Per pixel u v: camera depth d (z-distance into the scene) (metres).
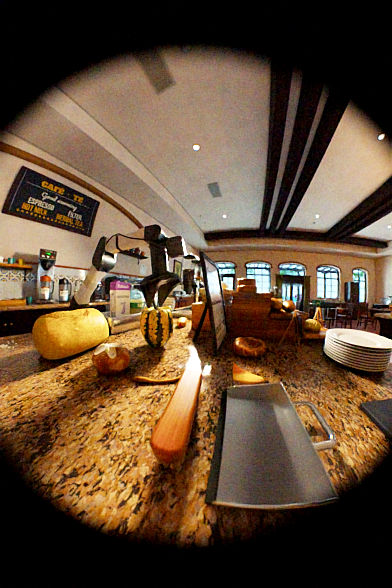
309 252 4.660
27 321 0.676
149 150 1.396
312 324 0.364
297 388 0.153
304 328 0.397
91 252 1.918
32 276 0.960
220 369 0.268
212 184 2.436
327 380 0.141
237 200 2.968
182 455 0.055
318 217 2.522
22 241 0.748
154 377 0.227
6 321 0.464
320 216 2.434
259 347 0.318
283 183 1.775
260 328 0.451
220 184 2.412
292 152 0.967
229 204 3.227
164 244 0.394
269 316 0.430
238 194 2.695
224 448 0.078
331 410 0.079
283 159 1.254
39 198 0.774
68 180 1.073
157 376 0.232
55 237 1.210
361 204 1.156
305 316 0.354
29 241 0.842
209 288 0.348
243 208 3.313
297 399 0.128
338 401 0.086
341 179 0.995
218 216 4.015
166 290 0.427
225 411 0.139
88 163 1.093
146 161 1.657
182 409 0.101
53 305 0.967
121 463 0.051
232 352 0.359
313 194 1.782
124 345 0.366
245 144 1.192
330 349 0.204
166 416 0.090
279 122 0.576
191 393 0.129
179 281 0.405
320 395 0.115
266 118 0.637
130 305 0.618
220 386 0.205
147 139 1.150
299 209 2.554
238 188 2.457
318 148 0.668
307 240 4.079
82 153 0.865
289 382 0.177
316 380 0.154
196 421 0.124
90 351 0.276
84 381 0.159
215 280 0.470
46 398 0.085
